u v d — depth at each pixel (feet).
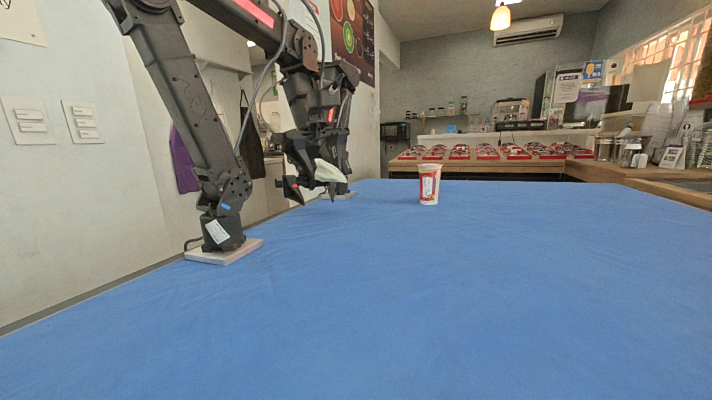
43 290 2.423
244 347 0.818
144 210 3.156
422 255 1.414
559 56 13.123
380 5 11.130
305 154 1.668
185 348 0.823
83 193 2.637
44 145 2.372
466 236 1.660
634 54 10.075
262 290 1.131
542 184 3.261
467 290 1.080
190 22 7.539
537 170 5.722
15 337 0.897
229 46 8.804
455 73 14.866
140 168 3.089
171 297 1.102
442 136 9.616
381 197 2.846
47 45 2.351
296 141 1.604
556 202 2.396
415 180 3.898
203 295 1.109
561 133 8.374
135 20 1.039
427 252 1.448
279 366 0.745
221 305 1.036
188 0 1.283
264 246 1.611
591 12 12.332
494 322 0.890
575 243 1.499
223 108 8.661
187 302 1.063
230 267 1.352
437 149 7.374
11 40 2.166
